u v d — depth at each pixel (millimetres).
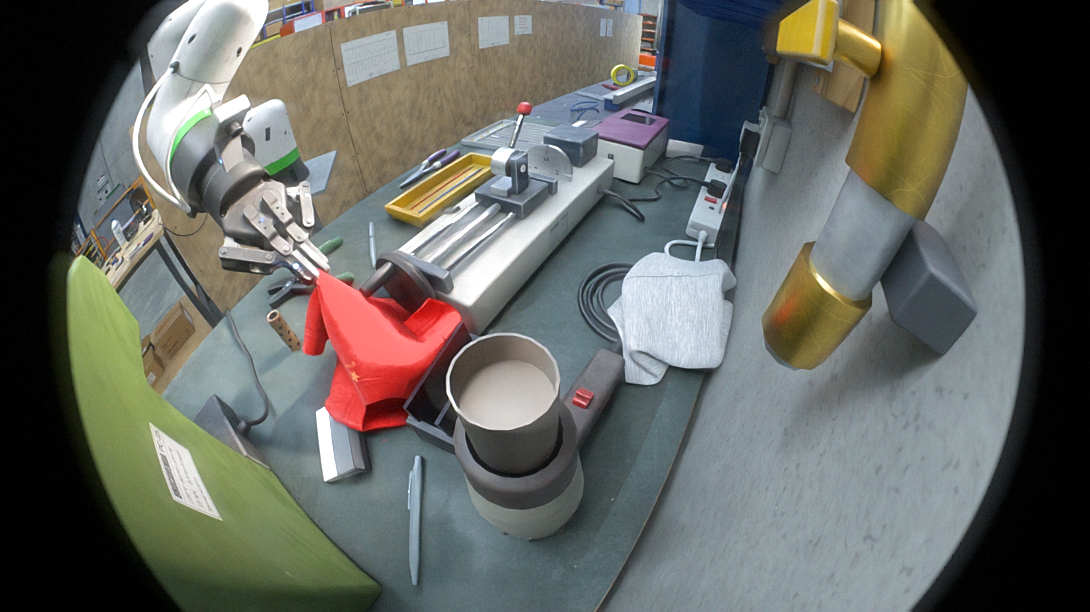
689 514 212
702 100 784
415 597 215
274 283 465
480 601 220
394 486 292
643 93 1318
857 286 62
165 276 1900
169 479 79
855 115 128
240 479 175
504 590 229
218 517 101
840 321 68
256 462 248
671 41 696
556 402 103
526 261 446
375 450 317
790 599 57
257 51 856
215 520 96
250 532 122
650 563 219
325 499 271
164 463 84
